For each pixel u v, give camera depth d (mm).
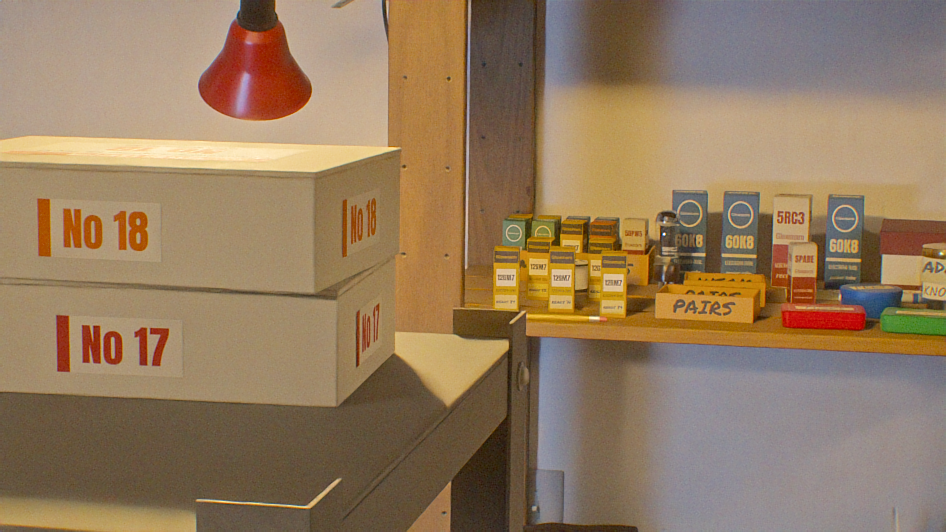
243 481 613
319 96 2754
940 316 2183
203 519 545
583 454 2748
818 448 2679
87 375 736
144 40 2796
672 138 2660
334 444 665
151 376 732
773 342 2184
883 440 2659
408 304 2243
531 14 2636
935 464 2649
